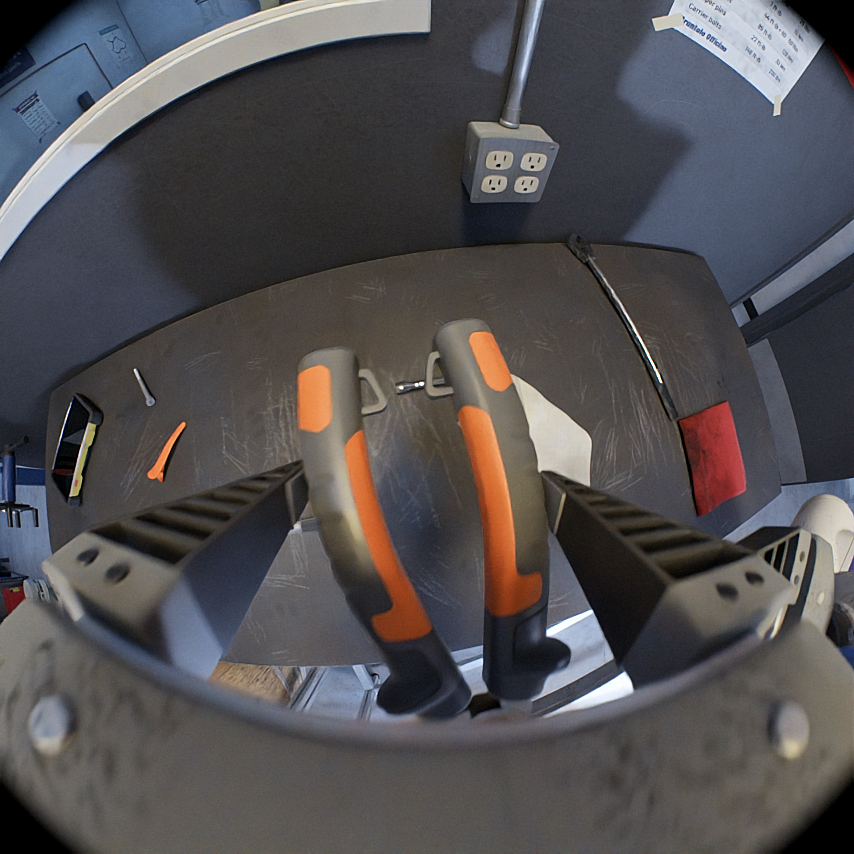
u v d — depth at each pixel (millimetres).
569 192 380
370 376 93
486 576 84
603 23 93
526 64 162
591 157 304
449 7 104
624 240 501
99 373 433
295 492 82
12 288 157
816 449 929
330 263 477
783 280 1084
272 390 424
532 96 214
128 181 178
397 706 65
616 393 429
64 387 428
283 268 454
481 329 90
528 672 67
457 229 456
